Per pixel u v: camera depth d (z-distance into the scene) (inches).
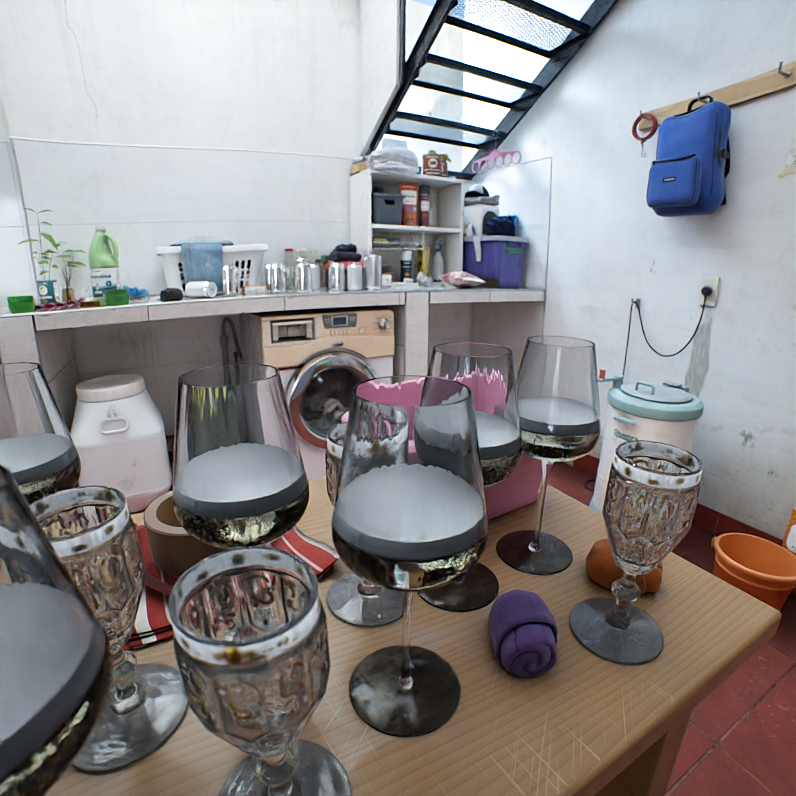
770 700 39.30
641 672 11.68
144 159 74.88
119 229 76.20
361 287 80.01
